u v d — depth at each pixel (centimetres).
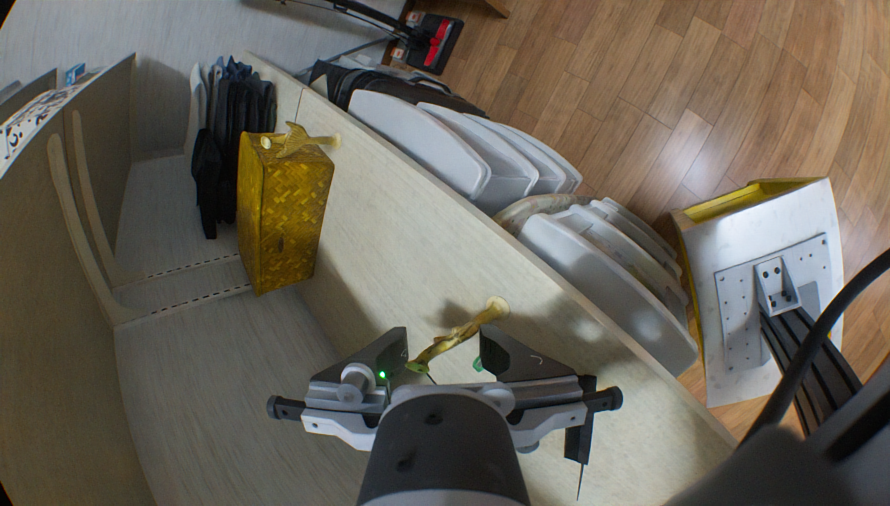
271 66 53.6
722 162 59.9
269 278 42.7
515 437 10.5
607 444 21.9
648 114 71.2
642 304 31.4
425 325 33.9
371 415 11.6
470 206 27.7
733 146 56.2
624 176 81.2
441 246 29.6
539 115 93.8
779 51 34.2
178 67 59.0
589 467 23.5
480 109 101.1
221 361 40.0
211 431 30.0
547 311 23.7
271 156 32.7
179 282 45.4
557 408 11.7
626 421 20.5
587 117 83.7
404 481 6.0
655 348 30.9
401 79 76.0
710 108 57.8
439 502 5.2
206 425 30.2
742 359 32.5
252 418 35.8
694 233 37.1
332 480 34.5
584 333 21.9
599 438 22.4
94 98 18.8
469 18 98.6
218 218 55.7
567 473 25.4
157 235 49.2
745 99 49.1
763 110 45.9
